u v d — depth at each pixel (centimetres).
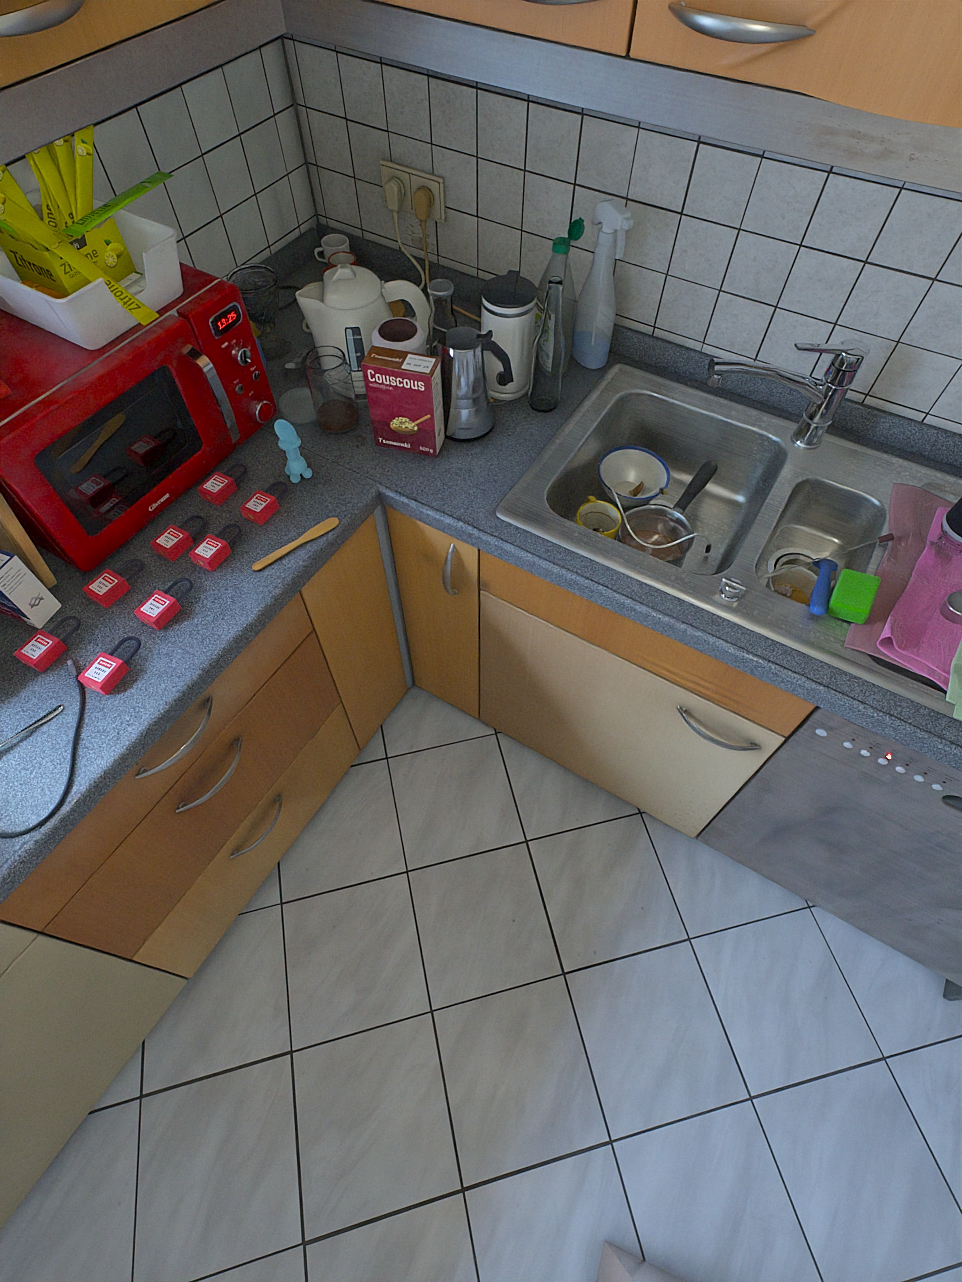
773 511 113.8
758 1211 131.4
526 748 183.0
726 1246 128.8
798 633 100.3
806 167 102.3
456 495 116.4
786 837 135.5
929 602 103.2
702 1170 134.6
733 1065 143.9
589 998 150.4
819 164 101.2
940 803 102.5
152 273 96.3
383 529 128.4
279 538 111.0
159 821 107.8
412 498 116.0
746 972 153.4
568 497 129.0
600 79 80.4
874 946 156.6
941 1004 150.4
